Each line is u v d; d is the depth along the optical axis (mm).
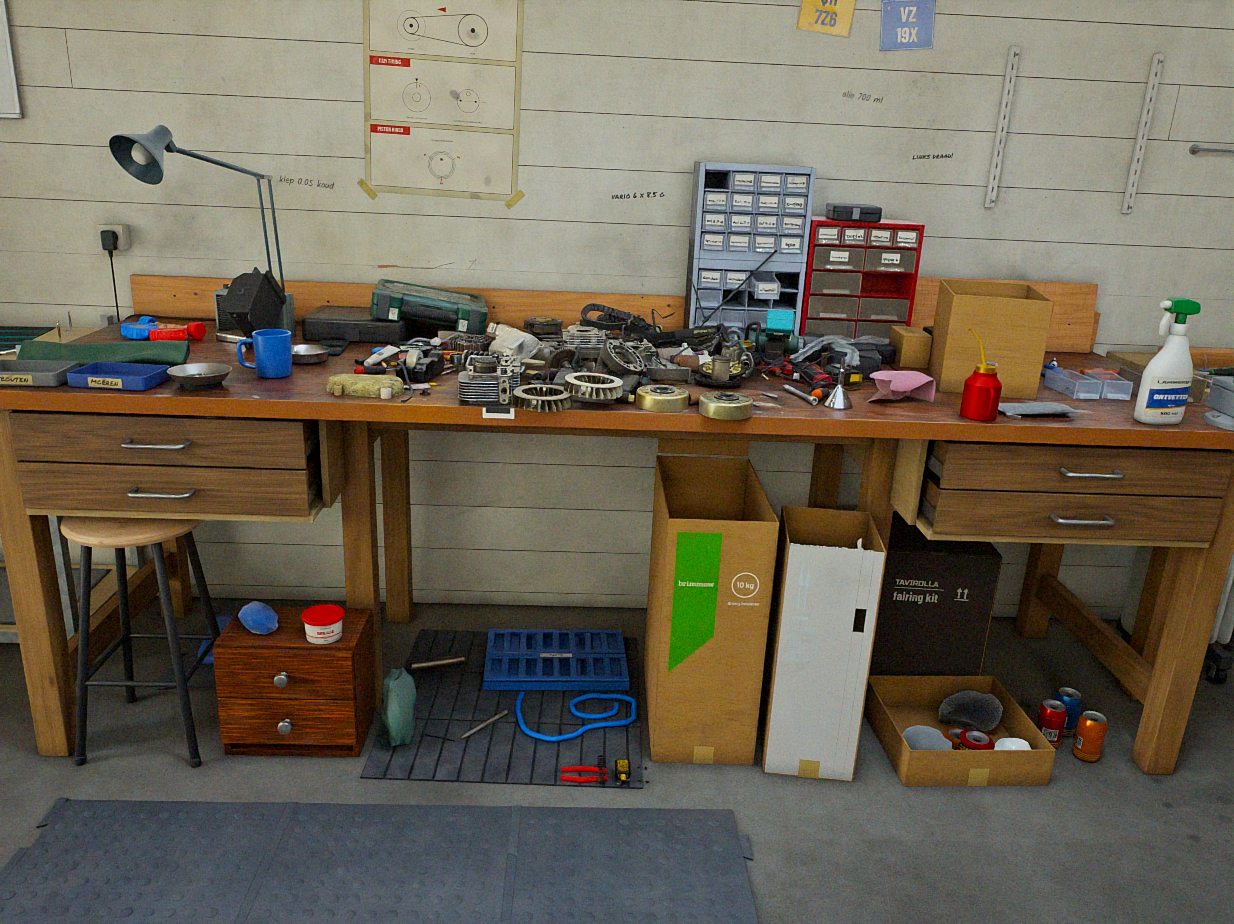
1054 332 2825
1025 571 3127
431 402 2006
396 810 2141
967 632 2653
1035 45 2613
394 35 2551
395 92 2597
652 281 2785
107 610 2506
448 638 2880
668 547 2172
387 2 2525
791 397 2182
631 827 2122
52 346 2126
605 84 2609
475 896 1909
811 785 2298
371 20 2538
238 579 3044
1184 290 2845
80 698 2210
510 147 2652
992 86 2644
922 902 1954
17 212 2665
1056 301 2809
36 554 2111
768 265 2607
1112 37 2613
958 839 2139
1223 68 2648
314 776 2248
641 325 2496
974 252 2789
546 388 2068
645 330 2533
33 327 2715
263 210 2600
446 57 2573
